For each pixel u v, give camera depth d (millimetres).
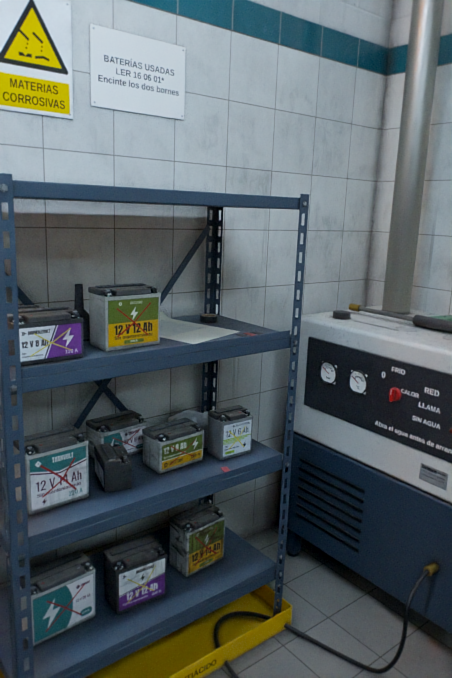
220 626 1721
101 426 1537
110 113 1524
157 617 1468
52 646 1359
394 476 1662
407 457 1617
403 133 1896
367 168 2228
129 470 1391
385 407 1654
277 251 2010
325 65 1981
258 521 2231
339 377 1781
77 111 1467
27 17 1345
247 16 1736
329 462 1860
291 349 1525
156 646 1633
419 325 1781
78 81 1454
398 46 2135
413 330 1733
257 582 1634
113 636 1398
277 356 2115
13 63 1346
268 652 1633
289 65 1879
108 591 1503
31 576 1374
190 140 1697
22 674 1197
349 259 2267
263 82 1826
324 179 2088
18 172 1405
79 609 1425
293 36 1863
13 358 1053
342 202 2175
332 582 1955
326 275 2199
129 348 1332
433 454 1545
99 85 1487
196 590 1578
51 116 1428
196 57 1655
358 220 2255
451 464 1509
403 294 1989
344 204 2184
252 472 1530
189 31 1624
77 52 1438
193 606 1489
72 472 1311
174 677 1460
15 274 1025
